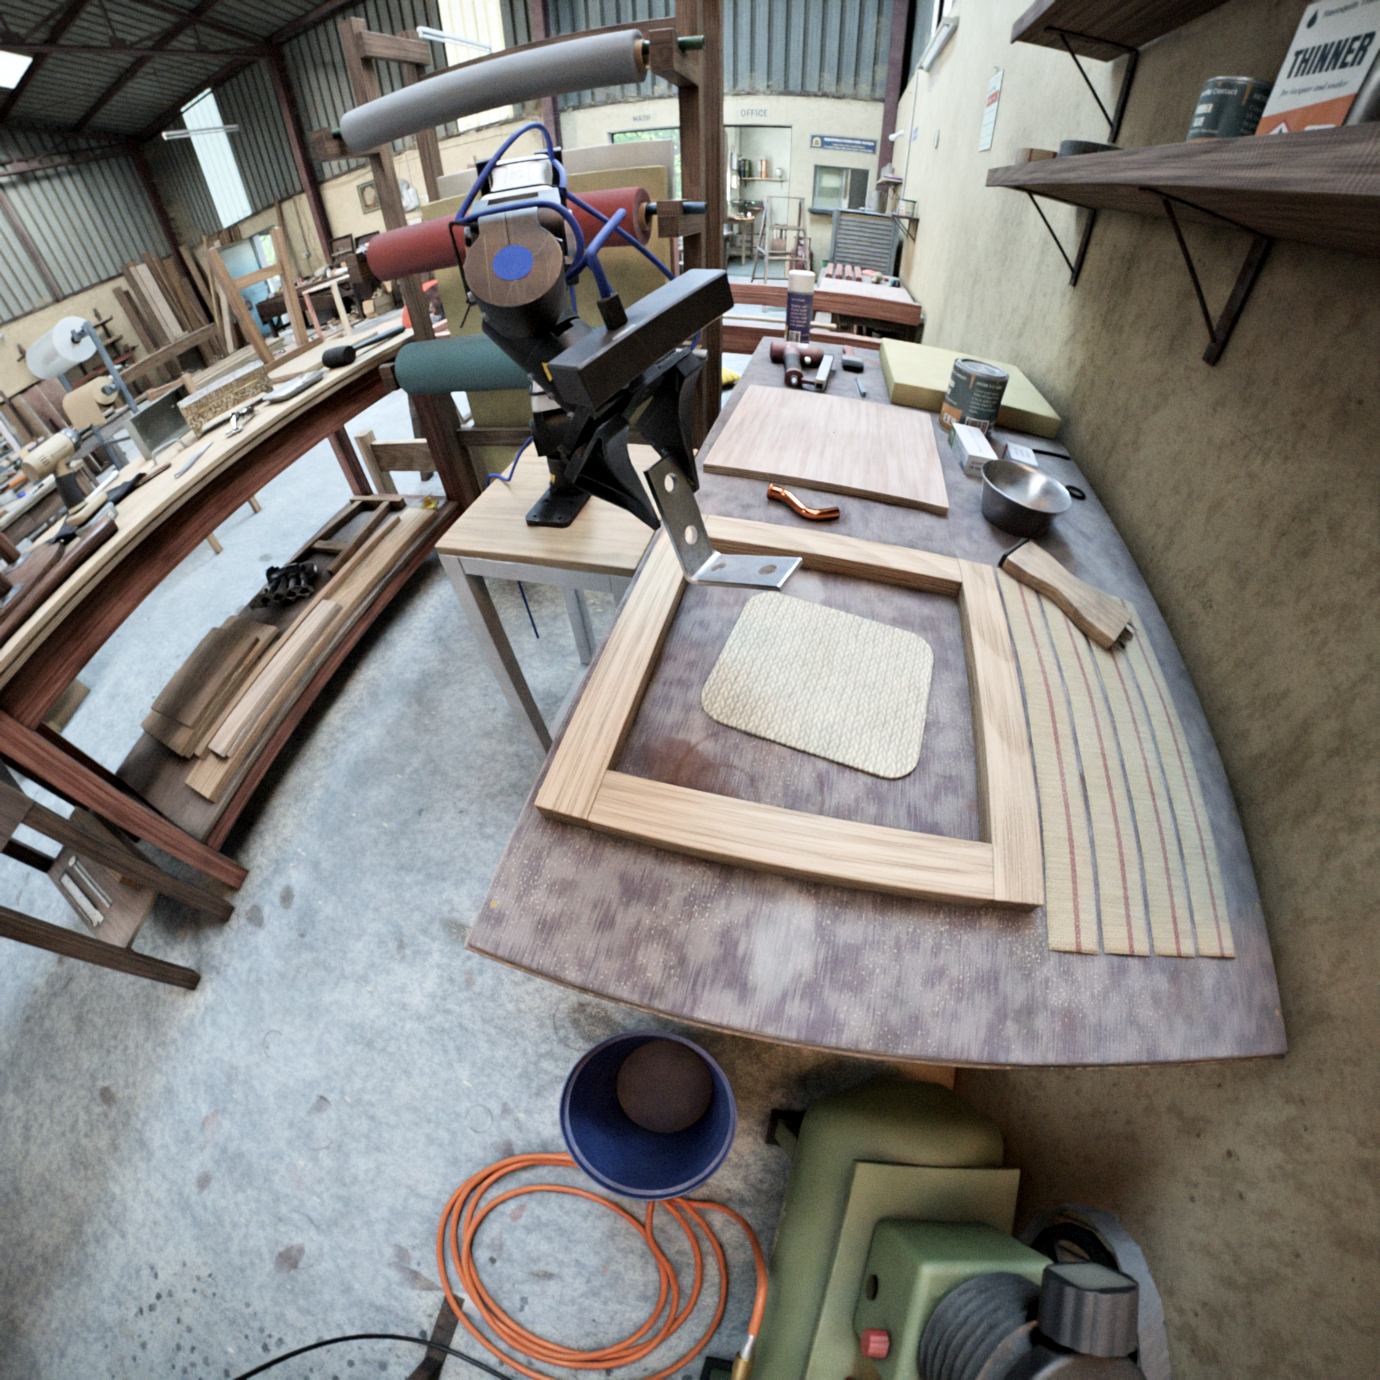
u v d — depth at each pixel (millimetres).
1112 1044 250
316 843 1116
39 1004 688
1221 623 424
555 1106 777
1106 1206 304
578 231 268
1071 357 810
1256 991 243
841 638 502
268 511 2262
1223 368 395
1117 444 664
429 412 1464
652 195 866
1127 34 345
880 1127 467
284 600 1441
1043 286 911
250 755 1056
